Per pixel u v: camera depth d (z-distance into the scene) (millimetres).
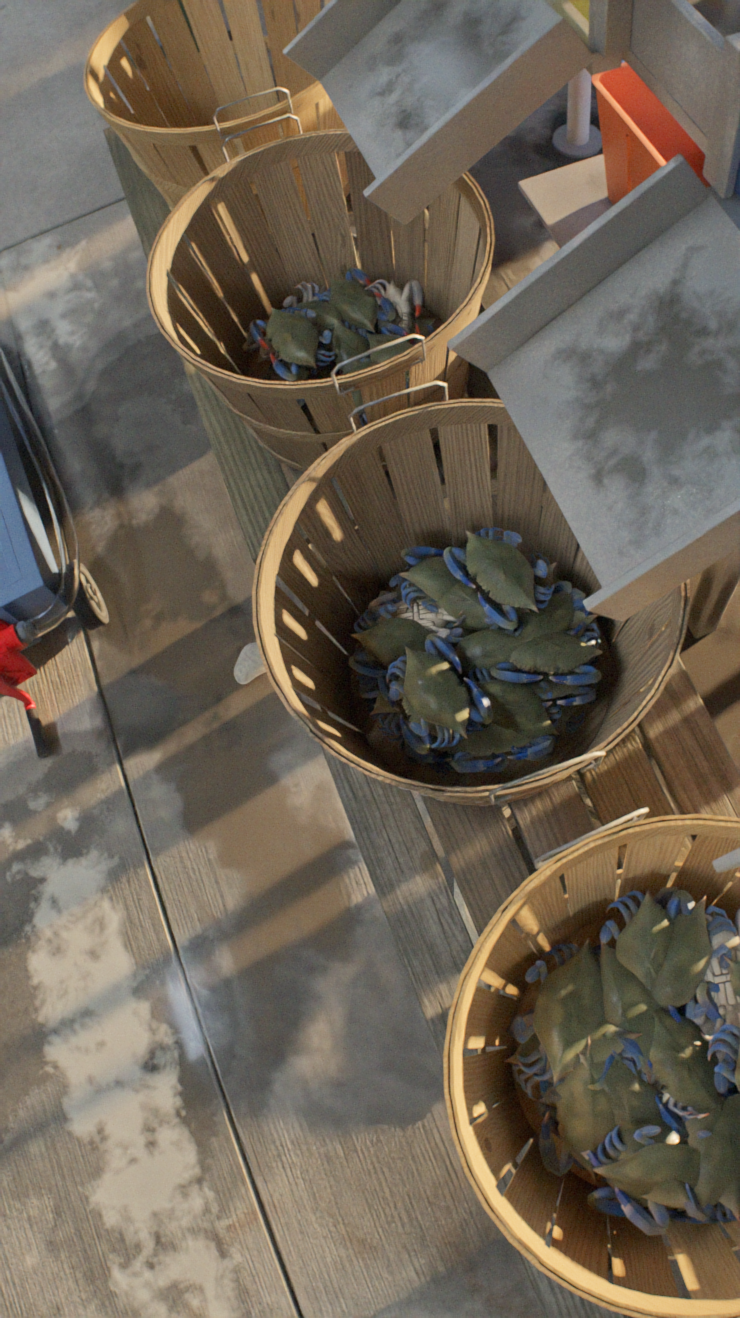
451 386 1324
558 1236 842
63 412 1901
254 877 1505
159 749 1607
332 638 1339
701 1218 859
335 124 1463
